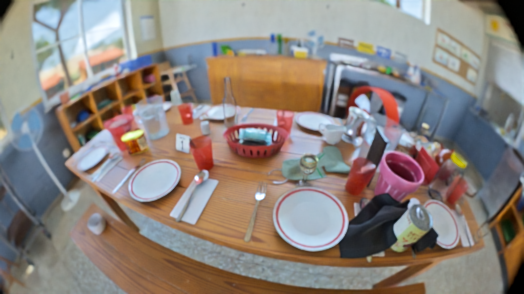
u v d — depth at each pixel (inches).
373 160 17.63
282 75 80.58
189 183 20.28
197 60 102.55
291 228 15.08
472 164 54.66
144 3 67.54
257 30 83.07
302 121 31.84
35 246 23.99
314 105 85.77
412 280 25.77
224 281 20.15
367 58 75.09
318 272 34.41
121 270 18.94
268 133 24.68
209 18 82.98
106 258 19.87
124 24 65.70
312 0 64.58
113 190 18.74
